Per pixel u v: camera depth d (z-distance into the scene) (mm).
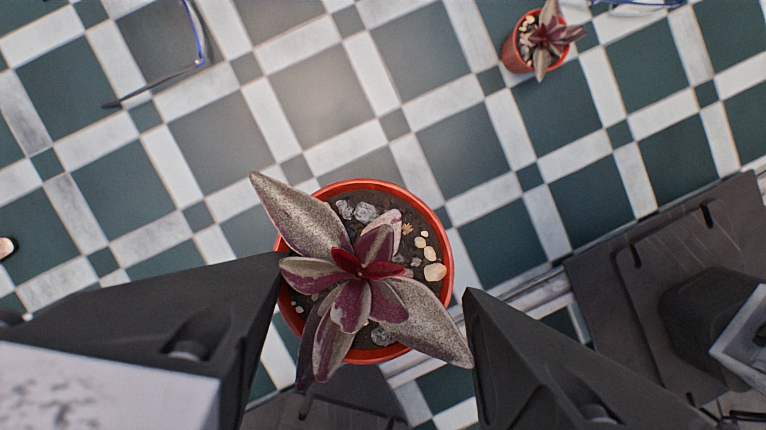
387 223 122
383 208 128
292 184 414
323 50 399
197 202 409
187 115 397
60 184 396
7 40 375
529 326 102
